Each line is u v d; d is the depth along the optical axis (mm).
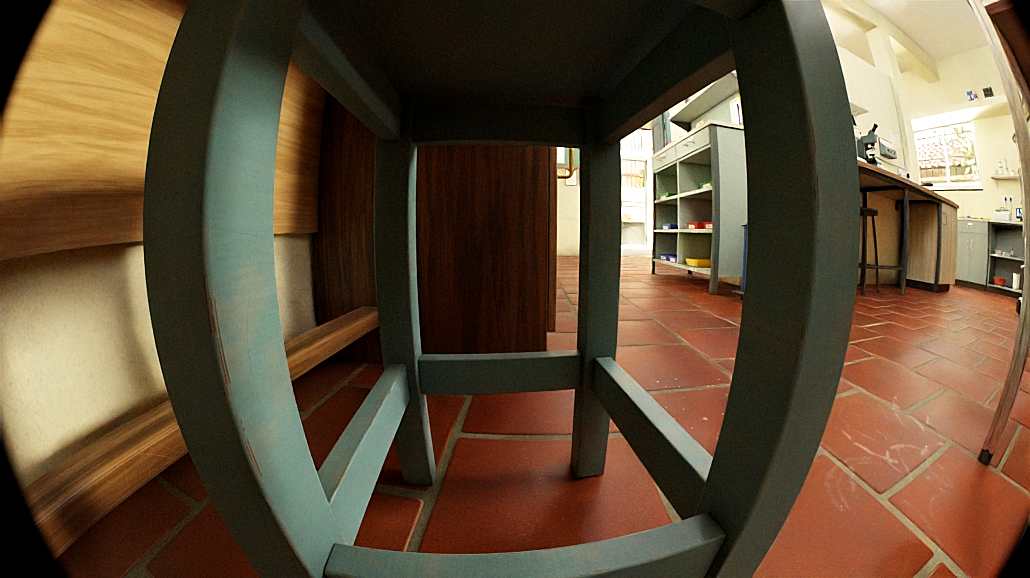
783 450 90
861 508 191
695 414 487
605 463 386
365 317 591
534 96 308
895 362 514
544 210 656
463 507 306
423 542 249
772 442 92
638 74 210
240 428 65
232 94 58
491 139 306
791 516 229
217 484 64
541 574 96
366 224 660
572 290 1725
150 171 50
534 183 649
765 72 88
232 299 68
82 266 132
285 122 499
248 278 76
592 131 308
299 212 587
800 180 83
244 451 65
